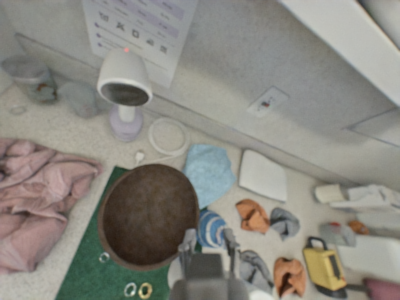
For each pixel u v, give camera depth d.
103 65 0.269
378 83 0.120
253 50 0.335
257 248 0.539
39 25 0.359
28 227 0.277
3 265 0.277
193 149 0.553
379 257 0.594
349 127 0.492
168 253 0.363
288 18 0.278
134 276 0.365
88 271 0.335
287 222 0.579
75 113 0.449
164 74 0.415
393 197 0.668
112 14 0.308
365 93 0.384
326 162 0.722
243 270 0.466
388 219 0.780
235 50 0.341
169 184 0.455
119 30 0.333
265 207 0.626
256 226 0.515
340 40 0.099
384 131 0.489
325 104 0.432
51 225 0.300
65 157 0.367
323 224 0.743
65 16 0.333
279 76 0.379
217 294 0.078
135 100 0.302
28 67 0.350
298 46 0.315
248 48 0.333
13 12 0.342
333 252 0.579
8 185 0.304
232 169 0.627
